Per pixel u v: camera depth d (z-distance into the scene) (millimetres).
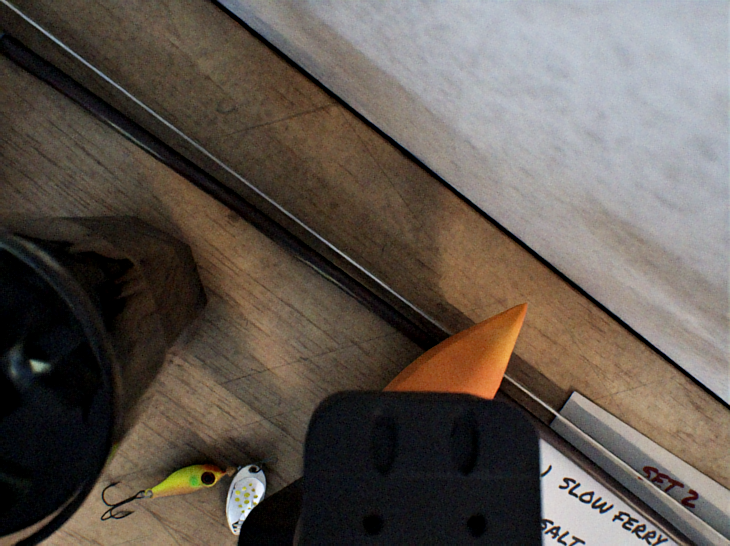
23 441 135
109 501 265
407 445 105
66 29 235
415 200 253
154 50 238
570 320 264
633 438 274
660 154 85
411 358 263
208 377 259
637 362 269
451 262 257
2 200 243
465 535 102
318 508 102
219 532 270
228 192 239
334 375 262
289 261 254
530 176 148
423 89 143
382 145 248
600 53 71
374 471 104
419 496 103
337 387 263
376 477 103
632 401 272
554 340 265
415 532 102
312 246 253
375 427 107
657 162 88
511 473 105
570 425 271
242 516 266
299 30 181
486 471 105
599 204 129
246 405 262
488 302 261
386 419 107
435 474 104
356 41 146
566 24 71
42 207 245
